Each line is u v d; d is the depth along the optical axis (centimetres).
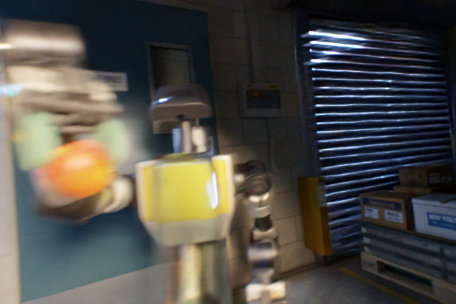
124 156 163.4
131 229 163.3
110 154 33.9
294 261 240.1
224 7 222.7
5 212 144.1
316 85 252.8
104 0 163.6
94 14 160.9
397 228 205.2
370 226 223.3
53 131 33.7
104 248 157.1
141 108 168.9
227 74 221.0
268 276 73.8
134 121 166.8
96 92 32.7
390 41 300.3
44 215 52.9
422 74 321.8
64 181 29.0
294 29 252.5
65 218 53.2
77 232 152.0
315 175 242.4
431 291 190.6
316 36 253.8
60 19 153.8
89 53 158.6
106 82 161.3
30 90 29.4
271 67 239.8
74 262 150.9
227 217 84.4
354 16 276.0
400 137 297.6
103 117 35.5
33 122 28.2
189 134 89.6
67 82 30.5
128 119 165.4
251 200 90.6
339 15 267.8
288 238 238.7
